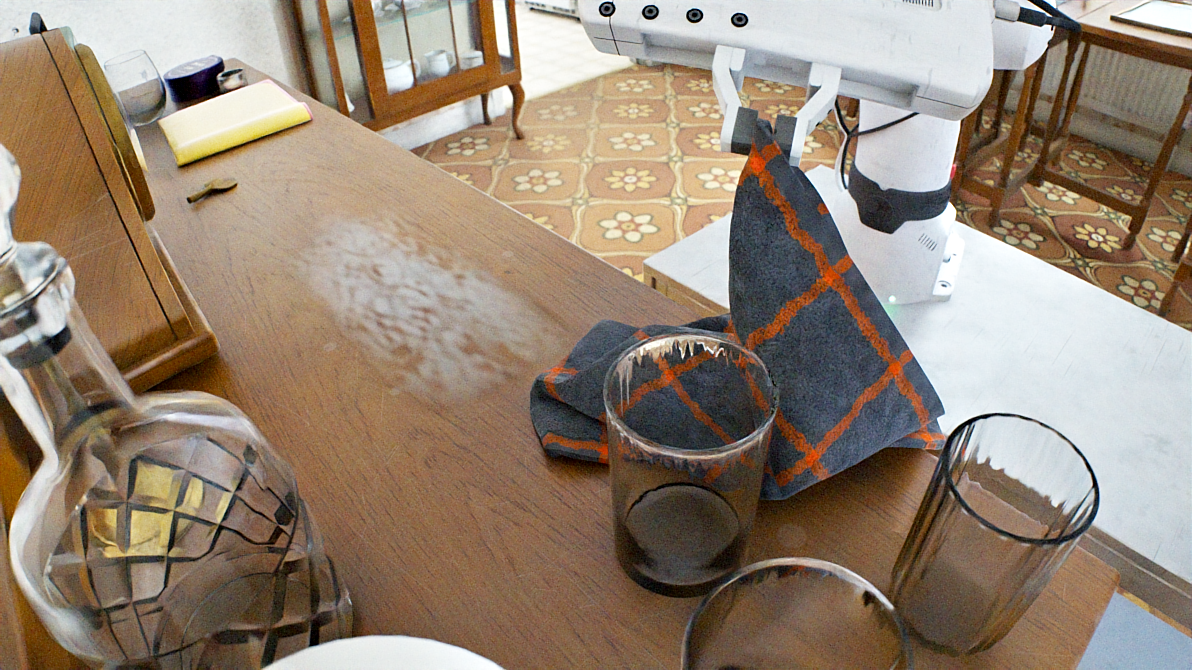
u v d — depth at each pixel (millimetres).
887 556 330
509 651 304
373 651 158
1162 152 1807
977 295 803
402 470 390
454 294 517
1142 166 2531
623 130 2802
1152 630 828
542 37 3939
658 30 318
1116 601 870
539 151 2680
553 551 346
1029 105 2483
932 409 355
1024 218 2196
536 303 505
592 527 356
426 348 472
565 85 3247
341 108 2198
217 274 561
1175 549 508
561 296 510
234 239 606
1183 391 653
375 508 369
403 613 319
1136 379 673
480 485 380
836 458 343
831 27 300
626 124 2849
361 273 548
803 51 303
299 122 814
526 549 347
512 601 324
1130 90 2466
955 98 296
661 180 2447
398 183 667
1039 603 298
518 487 378
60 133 410
